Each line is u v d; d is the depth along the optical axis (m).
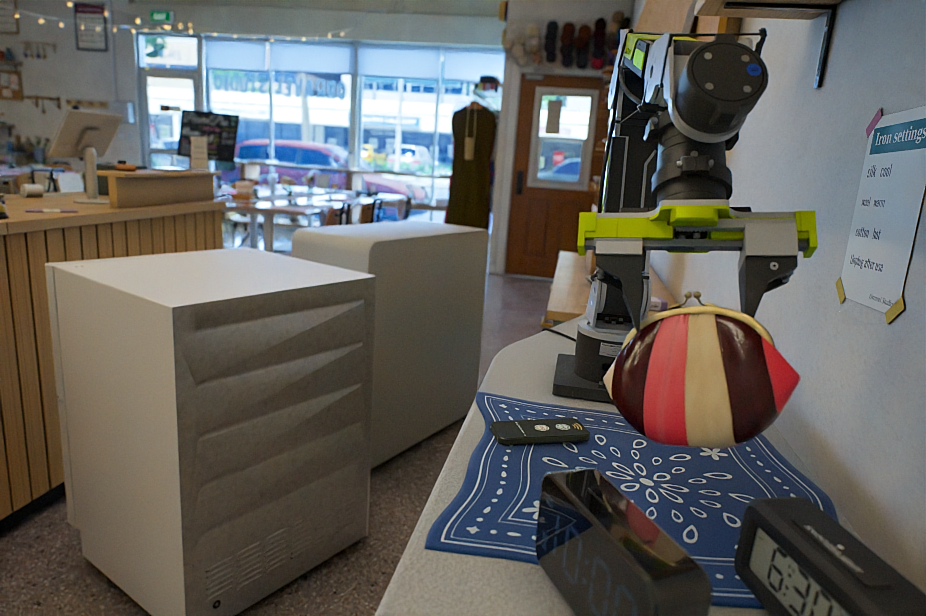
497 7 8.051
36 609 1.572
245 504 1.526
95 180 2.291
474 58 8.169
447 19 8.063
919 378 0.584
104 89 9.119
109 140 2.373
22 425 1.842
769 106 1.159
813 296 0.855
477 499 0.556
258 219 6.358
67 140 2.186
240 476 1.497
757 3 0.899
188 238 2.541
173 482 1.382
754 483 0.623
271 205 4.397
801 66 1.006
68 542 1.837
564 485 0.430
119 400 1.476
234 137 7.570
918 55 0.649
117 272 1.553
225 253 1.926
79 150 2.269
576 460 0.645
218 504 1.461
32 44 9.153
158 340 1.325
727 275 1.331
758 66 0.477
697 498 0.586
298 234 2.297
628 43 0.716
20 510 1.922
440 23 8.088
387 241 2.196
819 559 0.388
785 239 0.487
